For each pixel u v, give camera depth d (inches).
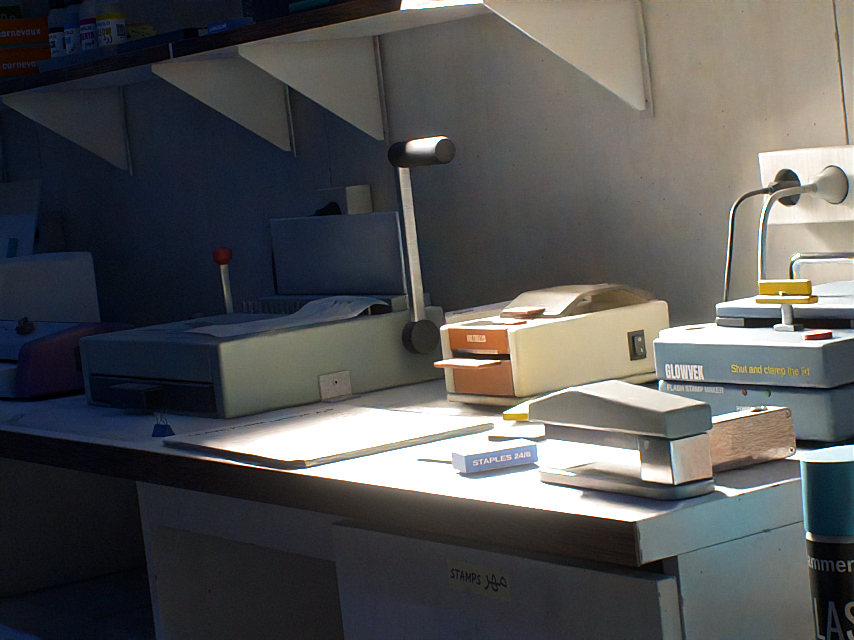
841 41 81.13
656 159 91.44
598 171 94.95
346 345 91.79
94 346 98.81
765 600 59.25
